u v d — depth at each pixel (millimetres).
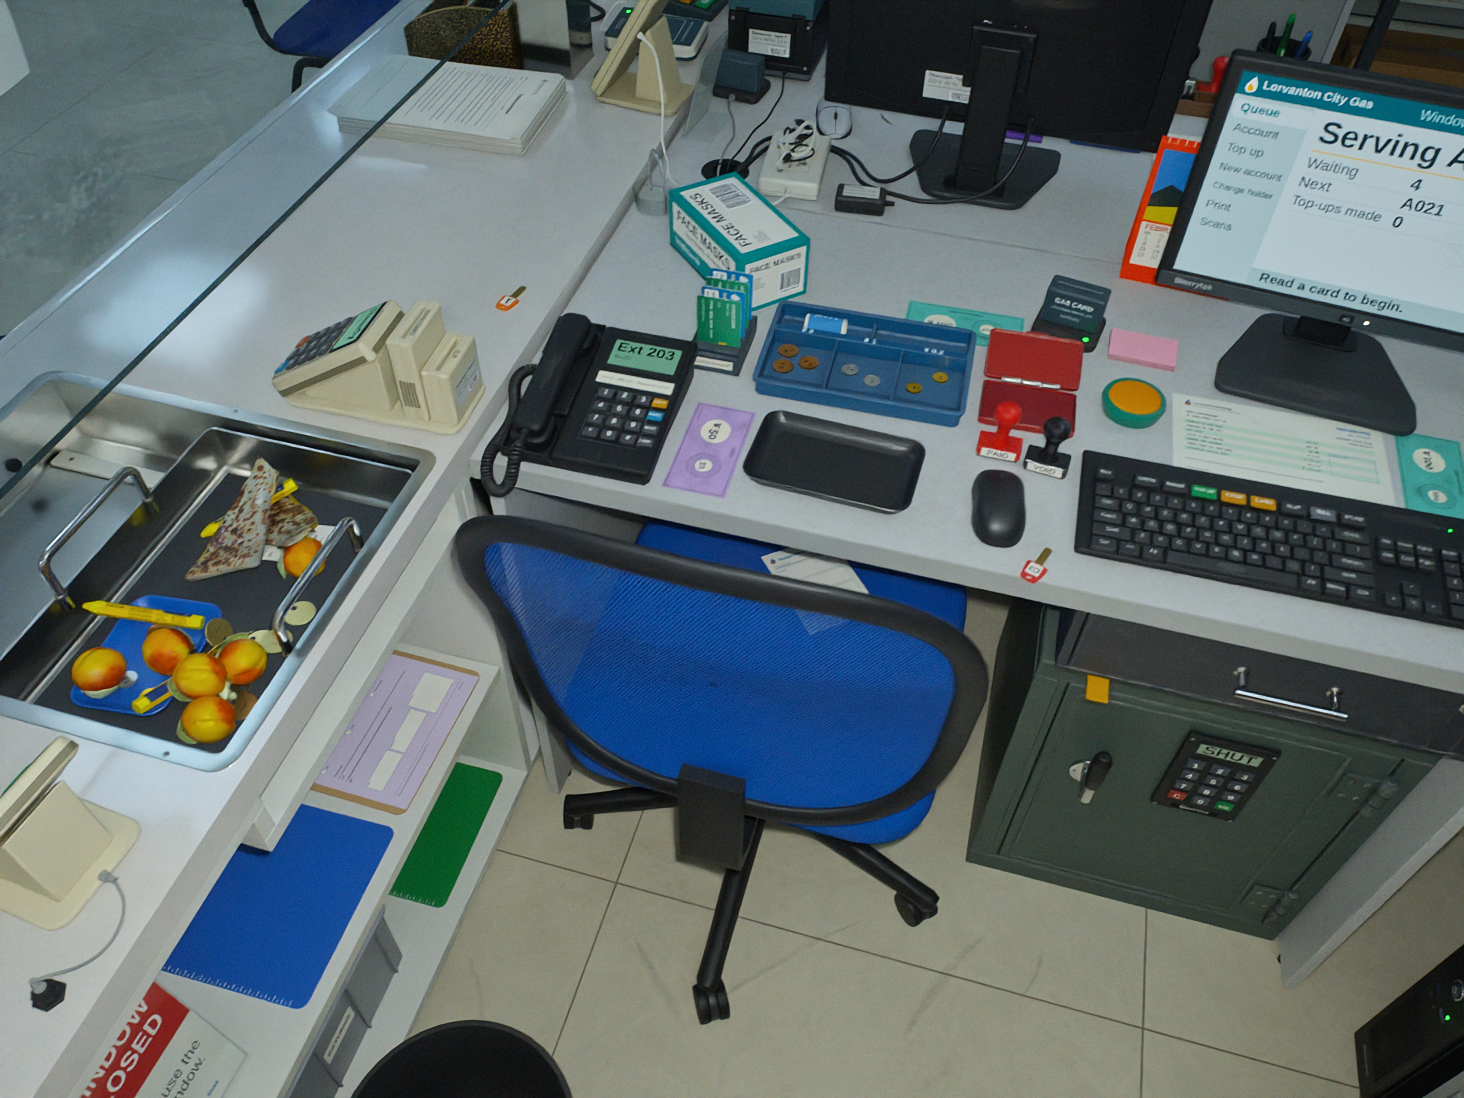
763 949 1670
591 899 1717
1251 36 2572
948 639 854
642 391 1274
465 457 1263
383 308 1230
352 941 1280
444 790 1722
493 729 1679
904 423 1315
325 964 1259
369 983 1452
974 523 1192
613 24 1905
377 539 1145
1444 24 3955
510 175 1633
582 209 1576
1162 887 1672
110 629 1155
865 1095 1536
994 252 1561
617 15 1930
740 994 1624
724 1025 1595
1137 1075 1561
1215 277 1336
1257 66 1185
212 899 1307
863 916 1708
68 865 869
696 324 1435
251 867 1334
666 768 1225
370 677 1160
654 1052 1568
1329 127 1195
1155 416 1304
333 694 1137
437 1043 1320
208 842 930
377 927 1439
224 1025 1215
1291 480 1263
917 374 1371
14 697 1080
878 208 1605
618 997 1618
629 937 1678
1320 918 1555
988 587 1180
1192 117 1842
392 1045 1471
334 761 1433
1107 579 1158
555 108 1769
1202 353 1418
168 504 1237
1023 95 1560
